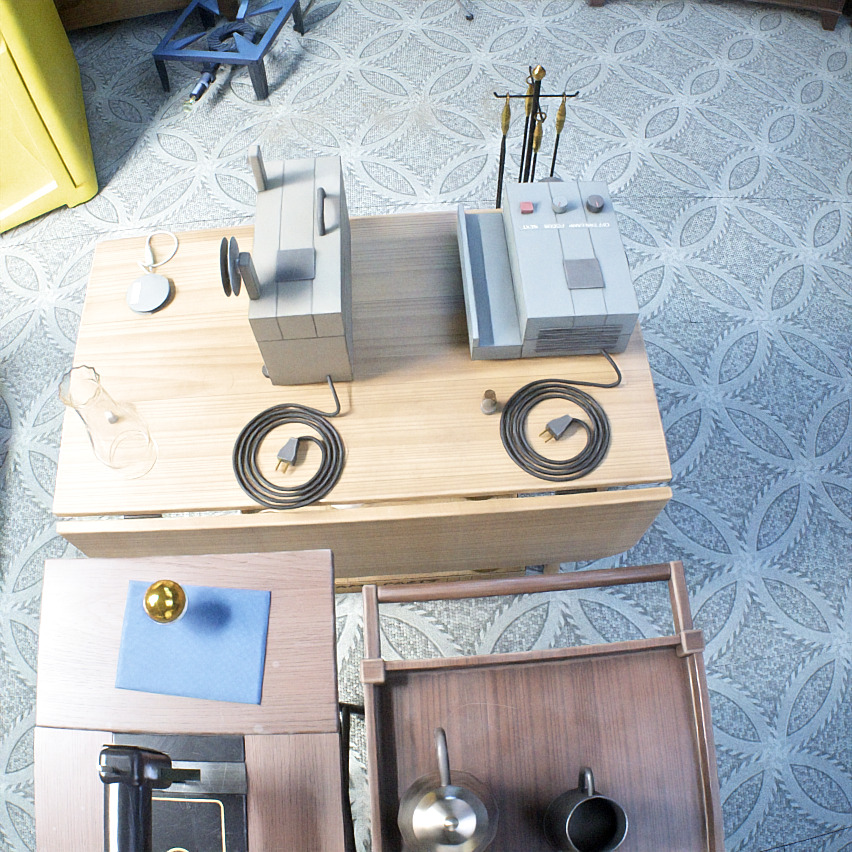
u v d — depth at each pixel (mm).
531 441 1130
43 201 2244
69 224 2302
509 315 1166
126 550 1177
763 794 1551
